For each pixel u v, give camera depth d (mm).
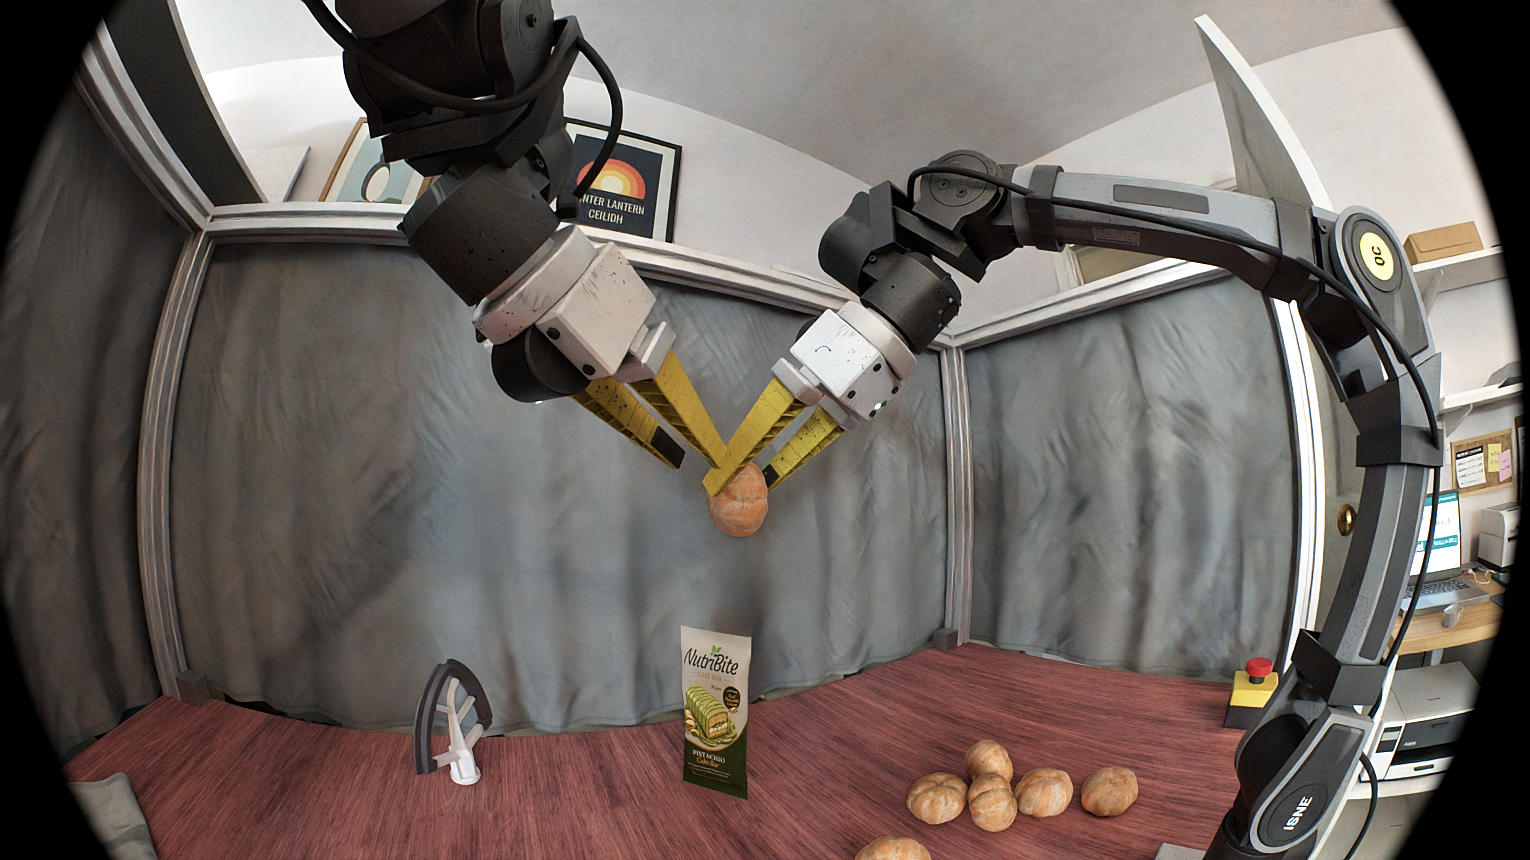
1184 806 167
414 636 400
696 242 1299
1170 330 486
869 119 1377
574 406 529
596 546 521
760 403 291
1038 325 690
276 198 594
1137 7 540
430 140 110
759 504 313
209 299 261
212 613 232
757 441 290
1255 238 112
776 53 1092
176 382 219
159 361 188
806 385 267
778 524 665
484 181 133
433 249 137
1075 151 1248
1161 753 259
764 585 637
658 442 284
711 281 595
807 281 665
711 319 637
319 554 340
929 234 265
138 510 151
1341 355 92
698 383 619
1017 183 216
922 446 841
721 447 283
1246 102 306
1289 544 282
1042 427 712
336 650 325
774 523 662
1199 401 441
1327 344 101
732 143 1422
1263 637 286
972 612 799
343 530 357
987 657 680
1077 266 1352
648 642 540
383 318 409
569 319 166
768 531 653
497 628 442
